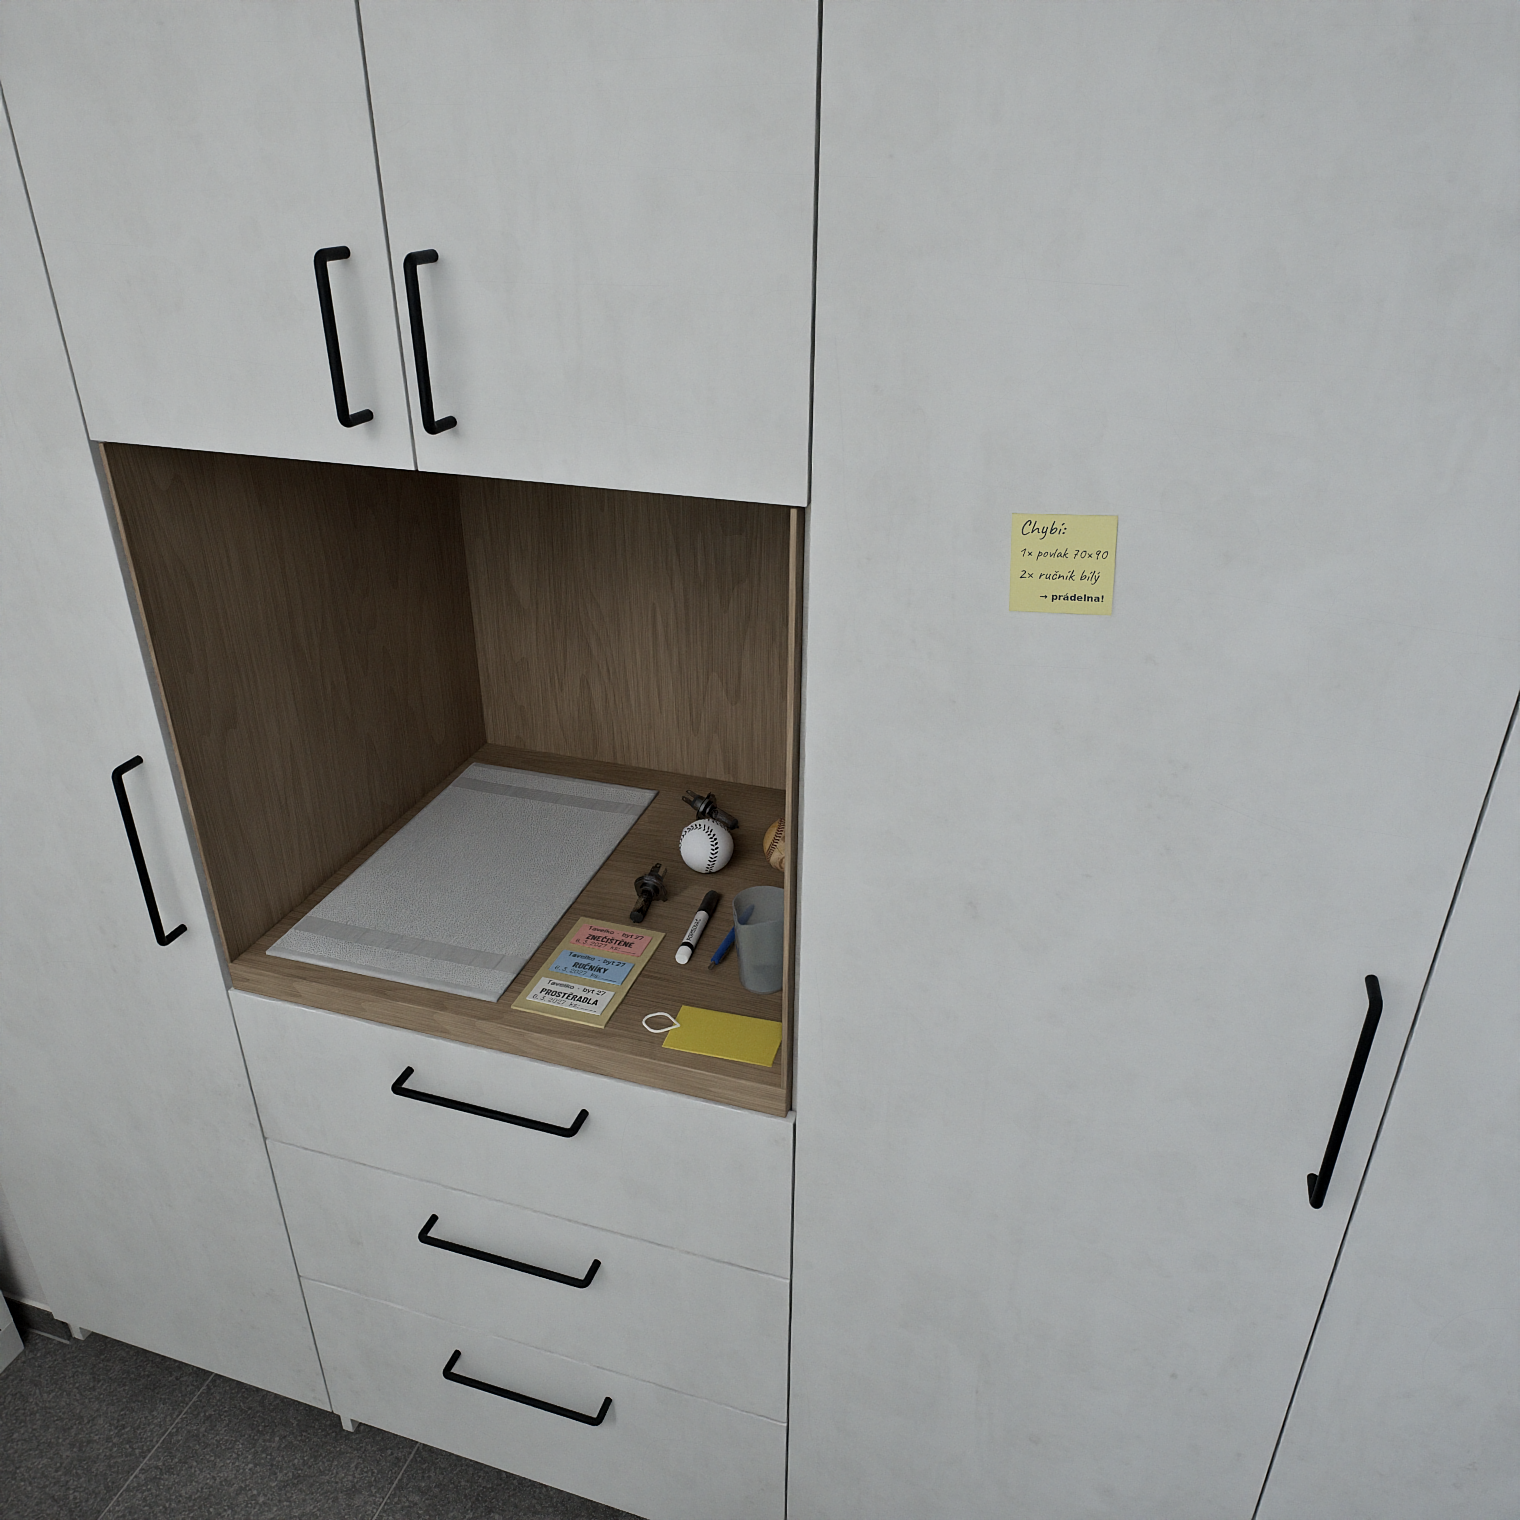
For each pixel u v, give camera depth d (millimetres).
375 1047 1395
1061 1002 1079
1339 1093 1033
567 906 1508
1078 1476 1352
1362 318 776
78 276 1057
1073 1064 1105
